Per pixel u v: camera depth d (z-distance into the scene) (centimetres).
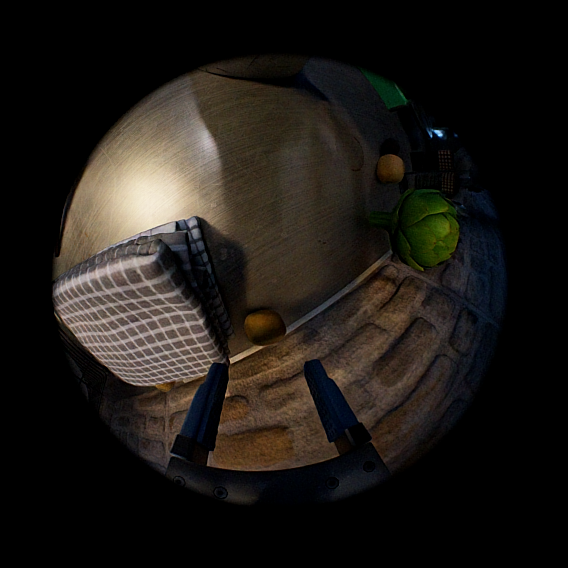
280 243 13.7
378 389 9.2
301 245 14.7
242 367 18.1
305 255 15.5
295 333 20.2
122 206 5.4
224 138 6.8
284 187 11.0
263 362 17.8
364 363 12.4
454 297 9.7
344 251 17.8
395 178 10.8
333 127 8.6
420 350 9.0
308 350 16.9
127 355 5.1
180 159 6.3
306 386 12.8
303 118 7.4
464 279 9.5
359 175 12.9
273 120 7.0
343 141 9.8
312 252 15.7
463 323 6.5
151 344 6.4
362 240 18.3
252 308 16.1
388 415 6.2
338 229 15.6
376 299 18.2
